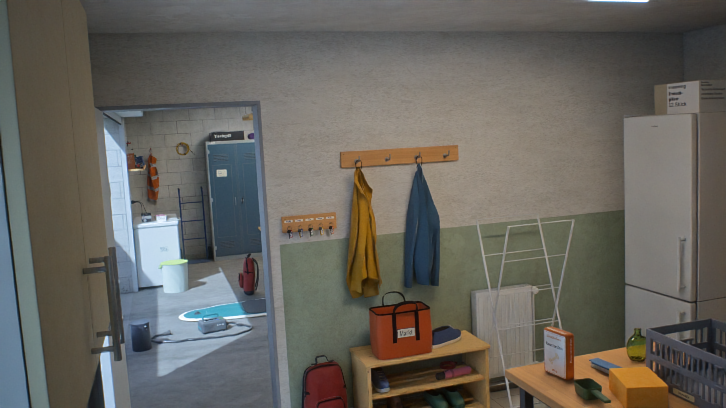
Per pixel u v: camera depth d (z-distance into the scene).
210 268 9.418
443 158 4.166
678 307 4.031
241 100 3.767
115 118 6.766
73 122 1.020
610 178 4.596
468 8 3.378
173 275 7.923
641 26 4.291
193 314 6.799
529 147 4.373
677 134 3.925
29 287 0.625
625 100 4.579
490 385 4.247
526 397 2.495
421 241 4.068
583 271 4.592
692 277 3.922
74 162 0.993
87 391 0.913
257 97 3.794
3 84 0.603
